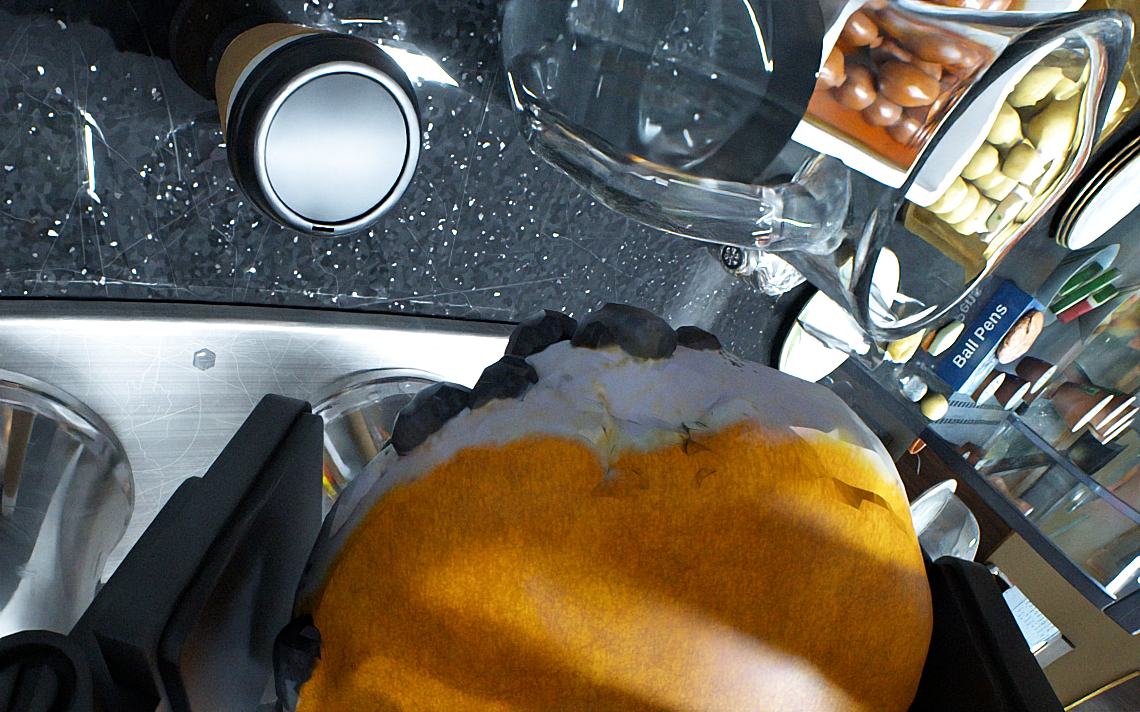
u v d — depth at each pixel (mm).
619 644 60
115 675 54
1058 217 612
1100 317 1005
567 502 56
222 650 62
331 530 73
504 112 311
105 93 239
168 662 53
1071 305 806
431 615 61
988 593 61
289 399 77
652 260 424
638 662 61
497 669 63
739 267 413
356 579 65
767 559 55
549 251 387
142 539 69
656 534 55
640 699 62
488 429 60
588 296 427
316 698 69
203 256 309
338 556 68
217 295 328
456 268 372
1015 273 667
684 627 58
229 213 299
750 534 54
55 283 288
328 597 68
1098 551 2251
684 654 60
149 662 51
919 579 54
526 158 335
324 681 68
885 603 54
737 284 475
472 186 336
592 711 64
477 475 59
